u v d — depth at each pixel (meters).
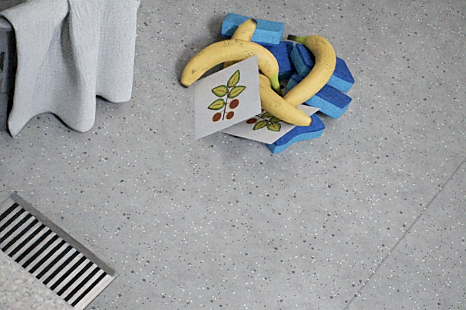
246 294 1.744
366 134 1.990
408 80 2.090
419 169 1.969
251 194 1.858
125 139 1.869
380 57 2.110
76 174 1.807
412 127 2.023
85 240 1.738
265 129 1.876
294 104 1.915
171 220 1.794
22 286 0.633
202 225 1.801
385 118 2.022
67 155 1.825
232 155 1.898
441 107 2.068
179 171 1.854
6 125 1.816
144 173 1.837
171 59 1.995
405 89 2.075
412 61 2.122
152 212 1.795
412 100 2.062
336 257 1.821
